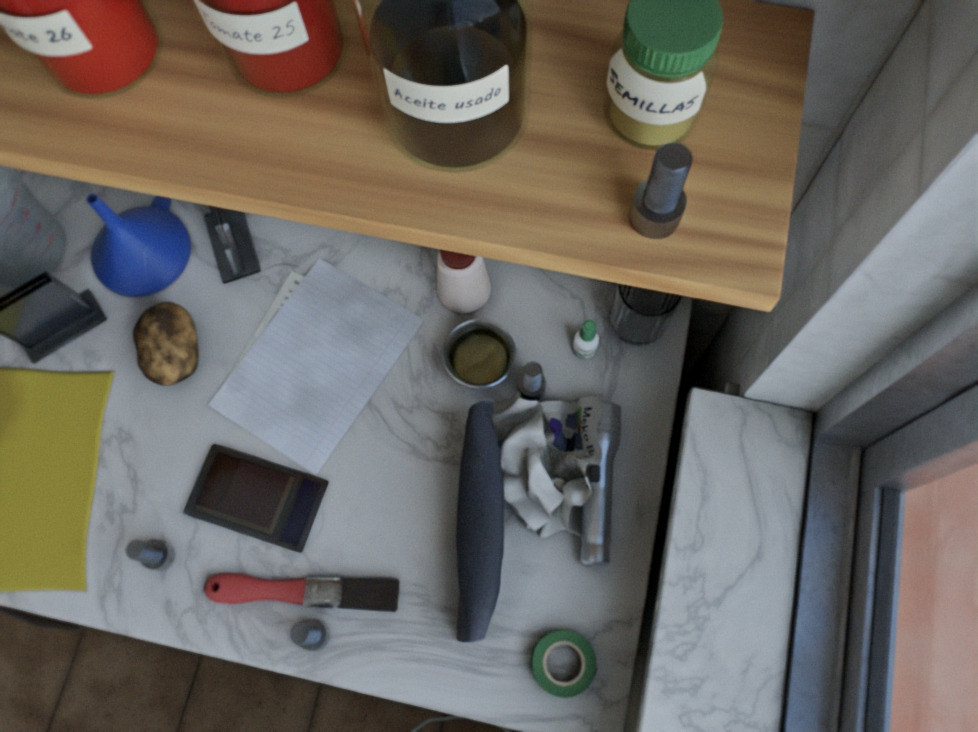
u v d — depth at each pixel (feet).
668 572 2.531
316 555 2.871
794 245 2.426
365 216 1.659
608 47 1.775
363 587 2.790
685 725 2.394
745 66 1.751
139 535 2.908
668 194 1.500
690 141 1.696
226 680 5.471
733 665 2.442
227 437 3.013
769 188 1.657
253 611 2.817
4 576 2.870
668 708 2.410
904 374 2.028
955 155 1.401
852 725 2.282
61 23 1.545
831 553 2.550
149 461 2.992
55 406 3.064
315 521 2.908
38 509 2.943
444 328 3.128
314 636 2.643
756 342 2.673
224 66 1.784
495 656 2.752
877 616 2.336
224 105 1.752
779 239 1.621
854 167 1.975
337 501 2.929
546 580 2.825
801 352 2.283
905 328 2.015
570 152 1.695
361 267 3.217
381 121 1.730
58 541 2.904
